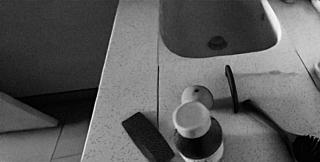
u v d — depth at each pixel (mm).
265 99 347
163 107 321
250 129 310
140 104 321
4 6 714
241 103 338
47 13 767
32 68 966
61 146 1053
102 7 793
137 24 445
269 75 382
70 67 1013
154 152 274
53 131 1099
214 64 389
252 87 361
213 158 227
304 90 367
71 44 903
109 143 279
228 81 356
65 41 883
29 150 1031
